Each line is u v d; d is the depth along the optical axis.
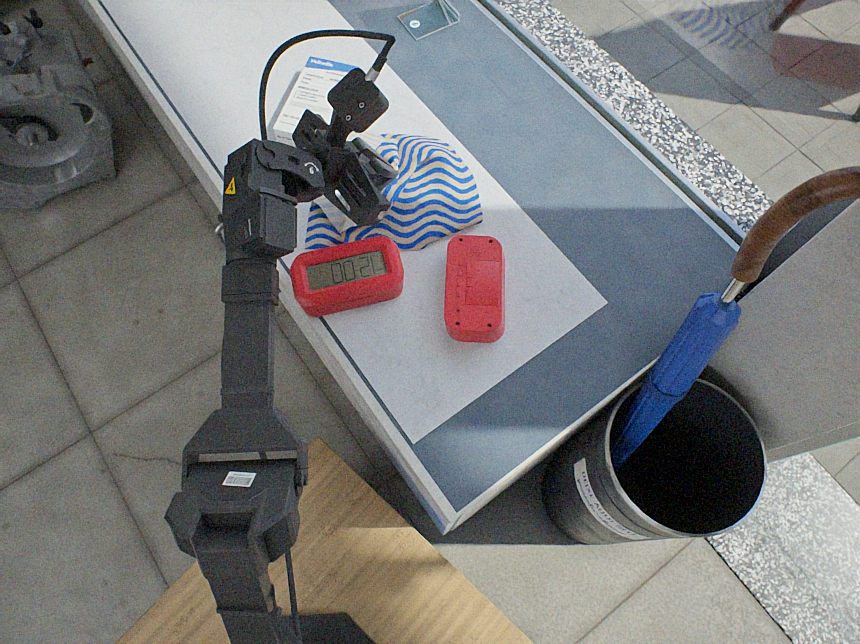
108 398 1.244
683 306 0.716
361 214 0.625
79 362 1.276
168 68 0.868
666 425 0.938
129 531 1.140
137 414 1.231
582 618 1.080
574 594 1.096
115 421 1.225
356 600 0.756
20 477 1.180
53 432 1.216
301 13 0.912
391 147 0.740
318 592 0.759
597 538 0.985
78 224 1.414
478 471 0.640
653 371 0.692
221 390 0.502
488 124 0.827
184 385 1.256
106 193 1.449
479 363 0.687
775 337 0.659
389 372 0.683
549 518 1.150
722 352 0.758
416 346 0.695
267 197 0.511
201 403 1.240
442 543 1.132
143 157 1.492
